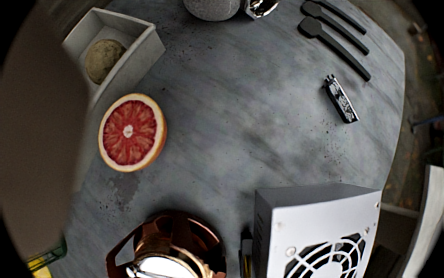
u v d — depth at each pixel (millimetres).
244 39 166
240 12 172
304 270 79
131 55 126
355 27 168
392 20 1167
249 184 149
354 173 147
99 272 136
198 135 154
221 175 150
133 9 179
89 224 145
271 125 154
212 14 148
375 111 155
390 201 911
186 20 171
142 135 119
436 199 108
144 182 150
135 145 118
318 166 149
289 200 98
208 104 158
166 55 165
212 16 151
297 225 83
